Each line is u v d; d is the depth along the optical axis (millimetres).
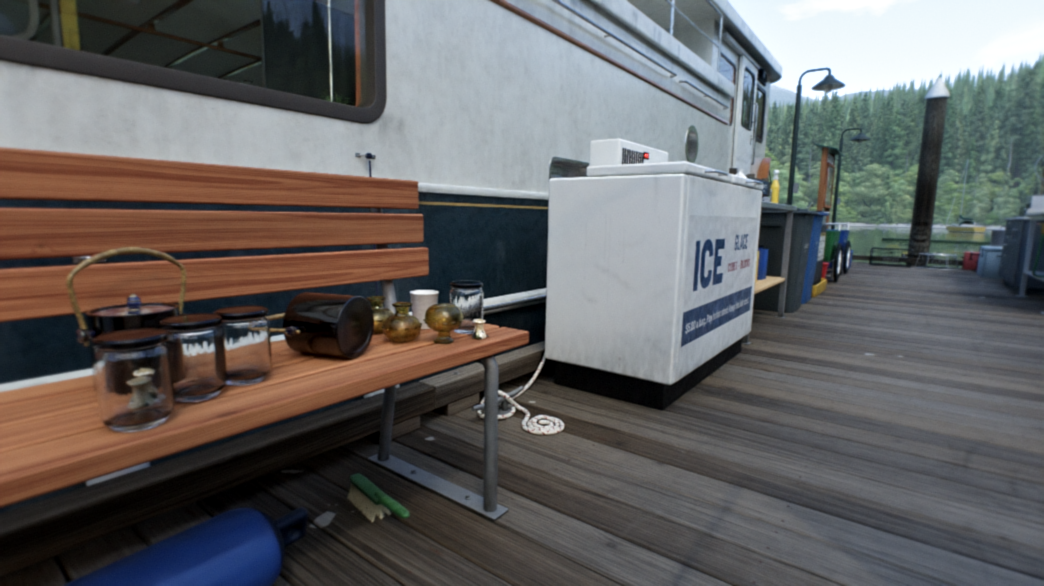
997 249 7253
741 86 6384
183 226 1037
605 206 2078
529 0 2667
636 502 1387
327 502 1362
